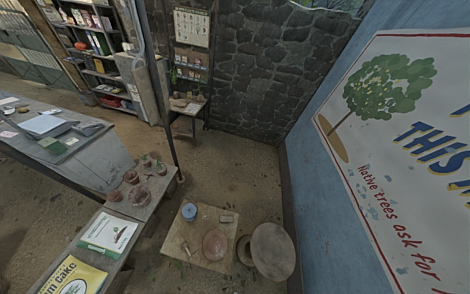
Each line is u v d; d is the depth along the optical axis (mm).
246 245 1324
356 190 882
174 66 2058
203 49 1773
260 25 1454
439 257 459
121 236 904
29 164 745
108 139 1345
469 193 434
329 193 1121
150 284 1096
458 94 517
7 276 936
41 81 2866
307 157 1636
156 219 1363
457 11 570
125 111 2616
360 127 981
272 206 1869
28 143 976
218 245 984
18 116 1154
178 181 1877
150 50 679
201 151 2382
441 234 470
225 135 2813
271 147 2801
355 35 1266
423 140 598
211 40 1677
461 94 508
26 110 1207
